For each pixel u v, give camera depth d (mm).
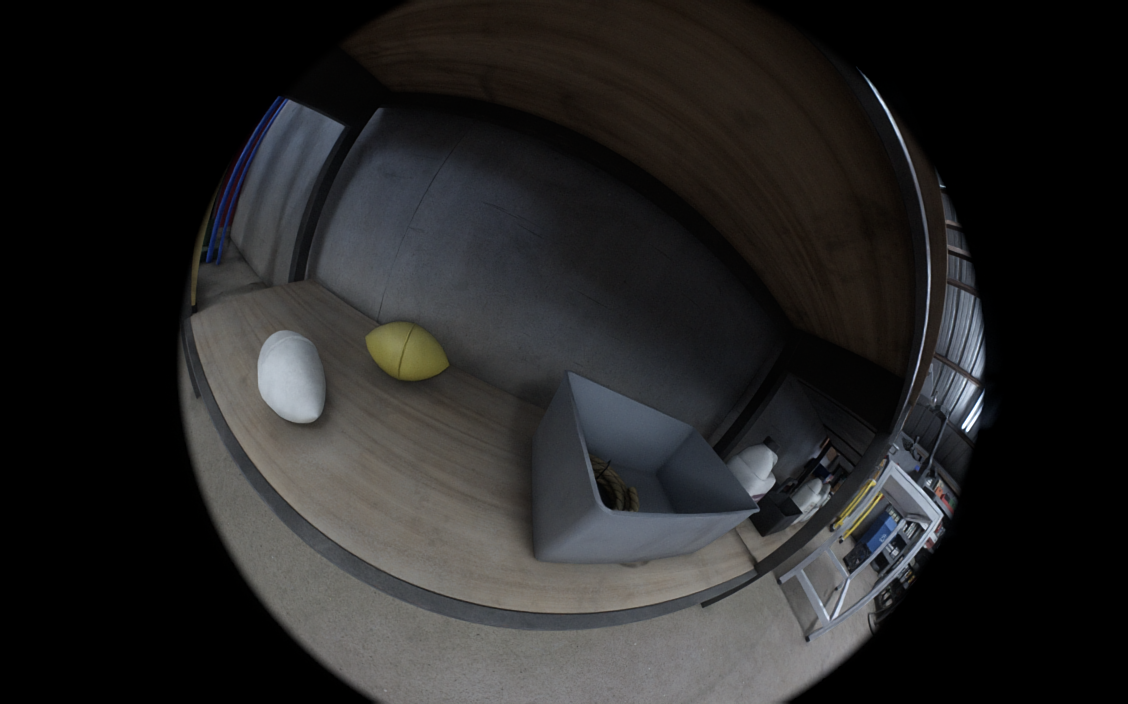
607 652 204
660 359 647
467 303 530
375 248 428
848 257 184
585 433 510
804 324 518
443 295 513
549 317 569
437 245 464
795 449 1030
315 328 289
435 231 449
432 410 383
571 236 502
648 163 368
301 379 138
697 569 310
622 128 286
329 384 244
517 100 270
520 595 176
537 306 555
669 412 723
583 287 551
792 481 579
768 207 264
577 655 187
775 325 617
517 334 575
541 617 156
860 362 323
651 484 546
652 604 218
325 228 348
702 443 522
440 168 385
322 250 374
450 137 348
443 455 315
